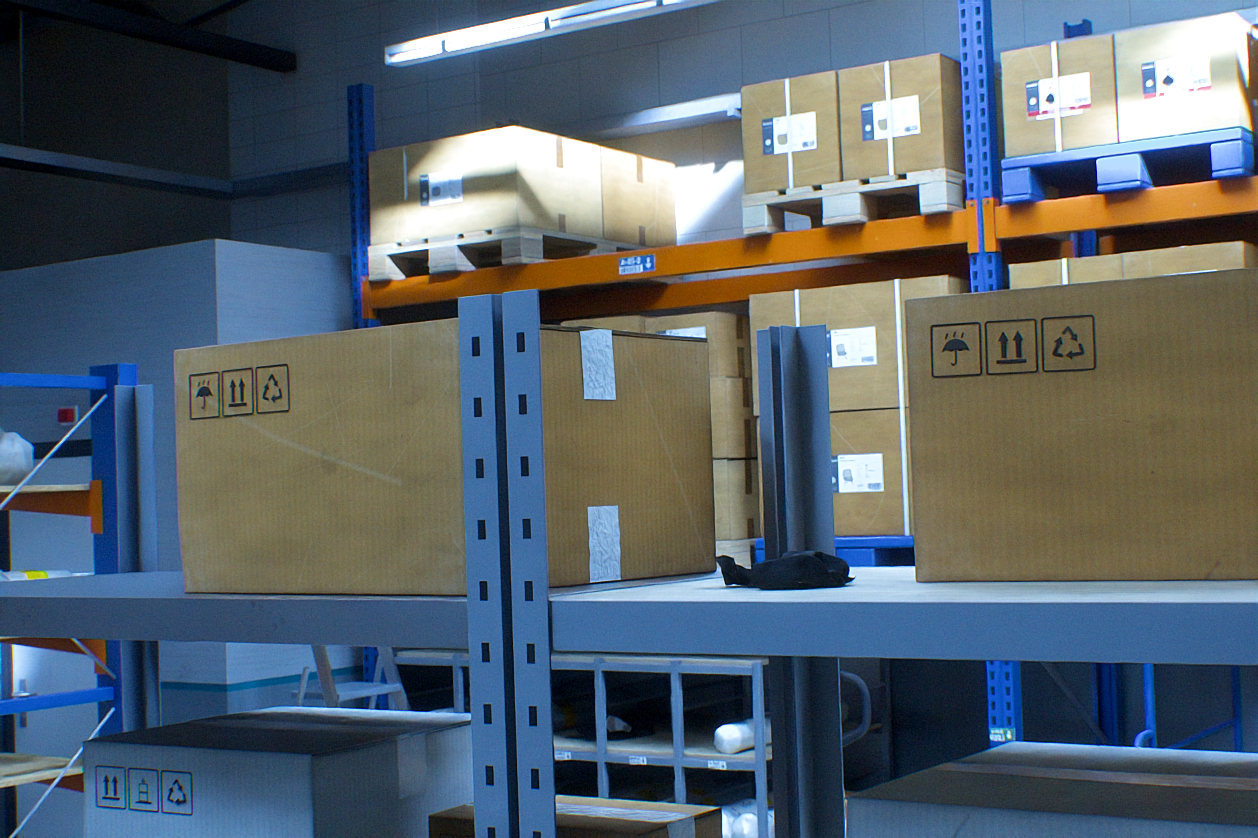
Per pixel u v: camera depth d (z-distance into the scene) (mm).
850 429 6395
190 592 1778
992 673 6117
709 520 1856
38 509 6028
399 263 7629
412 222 7502
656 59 8306
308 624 1602
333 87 9399
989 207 6144
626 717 7487
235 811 1827
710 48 8149
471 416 1501
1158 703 6990
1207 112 5703
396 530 1610
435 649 7691
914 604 1284
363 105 7709
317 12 9471
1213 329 1406
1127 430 1439
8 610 1830
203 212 9912
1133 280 1438
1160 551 1422
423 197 7470
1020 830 1346
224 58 9233
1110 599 1237
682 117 7934
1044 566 1472
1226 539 1396
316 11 9475
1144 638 1193
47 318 7841
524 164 7248
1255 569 1384
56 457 7792
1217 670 6867
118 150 10302
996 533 1494
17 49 10816
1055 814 1330
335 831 1804
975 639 1258
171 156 10060
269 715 2109
